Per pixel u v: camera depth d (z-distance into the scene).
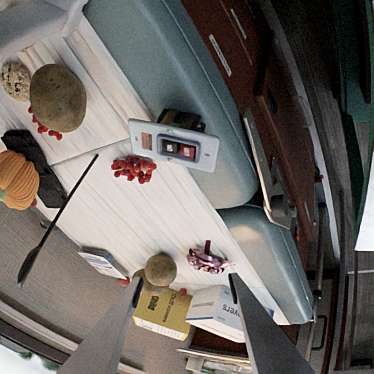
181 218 0.513
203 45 0.328
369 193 0.451
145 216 0.542
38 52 0.306
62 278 0.853
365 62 0.608
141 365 1.087
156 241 0.608
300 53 0.946
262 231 0.482
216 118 0.344
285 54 0.969
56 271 0.838
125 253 0.715
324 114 1.115
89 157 0.451
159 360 1.191
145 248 0.653
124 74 0.314
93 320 0.929
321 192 1.300
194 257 0.556
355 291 1.433
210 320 0.647
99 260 0.738
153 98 0.332
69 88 0.294
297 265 0.622
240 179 0.405
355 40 0.650
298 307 0.711
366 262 1.842
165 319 0.767
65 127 0.320
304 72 1.002
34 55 0.311
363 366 4.489
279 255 0.534
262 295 0.687
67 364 0.100
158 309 0.783
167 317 0.772
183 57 0.292
